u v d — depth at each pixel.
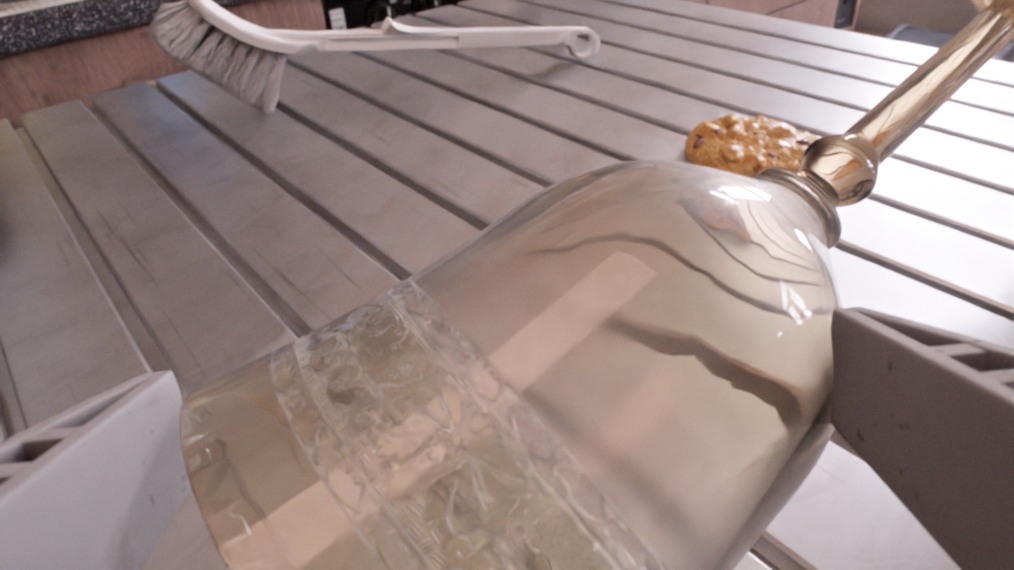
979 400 0.067
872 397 0.087
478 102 0.570
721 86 0.555
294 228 0.405
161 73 0.859
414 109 0.552
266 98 0.559
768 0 1.658
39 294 0.363
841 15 1.943
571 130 0.499
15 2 0.782
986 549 0.067
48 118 0.590
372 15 1.000
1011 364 0.073
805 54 0.609
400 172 0.461
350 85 0.610
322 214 0.434
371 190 0.439
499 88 0.581
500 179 0.441
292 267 0.370
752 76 0.570
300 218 0.414
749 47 0.634
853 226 0.371
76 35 0.769
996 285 0.321
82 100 0.814
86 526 0.074
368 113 0.551
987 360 0.076
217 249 0.414
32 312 0.350
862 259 0.355
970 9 1.957
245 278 0.386
